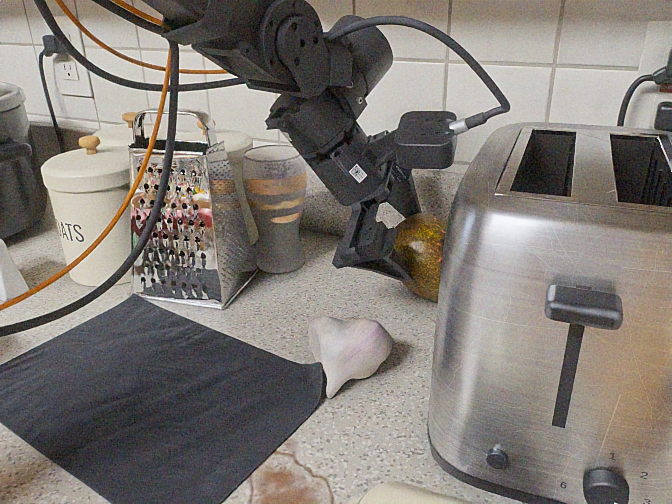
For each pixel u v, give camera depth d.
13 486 0.382
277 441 0.412
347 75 0.449
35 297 0.613
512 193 0.320
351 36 0.475
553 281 0.293
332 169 0.489
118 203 0.601
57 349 0.522
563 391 0.310
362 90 0.483
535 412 0.324
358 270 0.654
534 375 0.316
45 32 0.860
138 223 0.583
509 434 0.337
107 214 0.598
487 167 0.367
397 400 0.452
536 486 0.344
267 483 0.379
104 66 0.834
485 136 0.624
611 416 0.308
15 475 0.391
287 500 0.366
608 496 0.315
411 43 0.621
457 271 0.322
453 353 0.339
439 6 0.592
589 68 0.554
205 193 0.552
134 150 0.559
